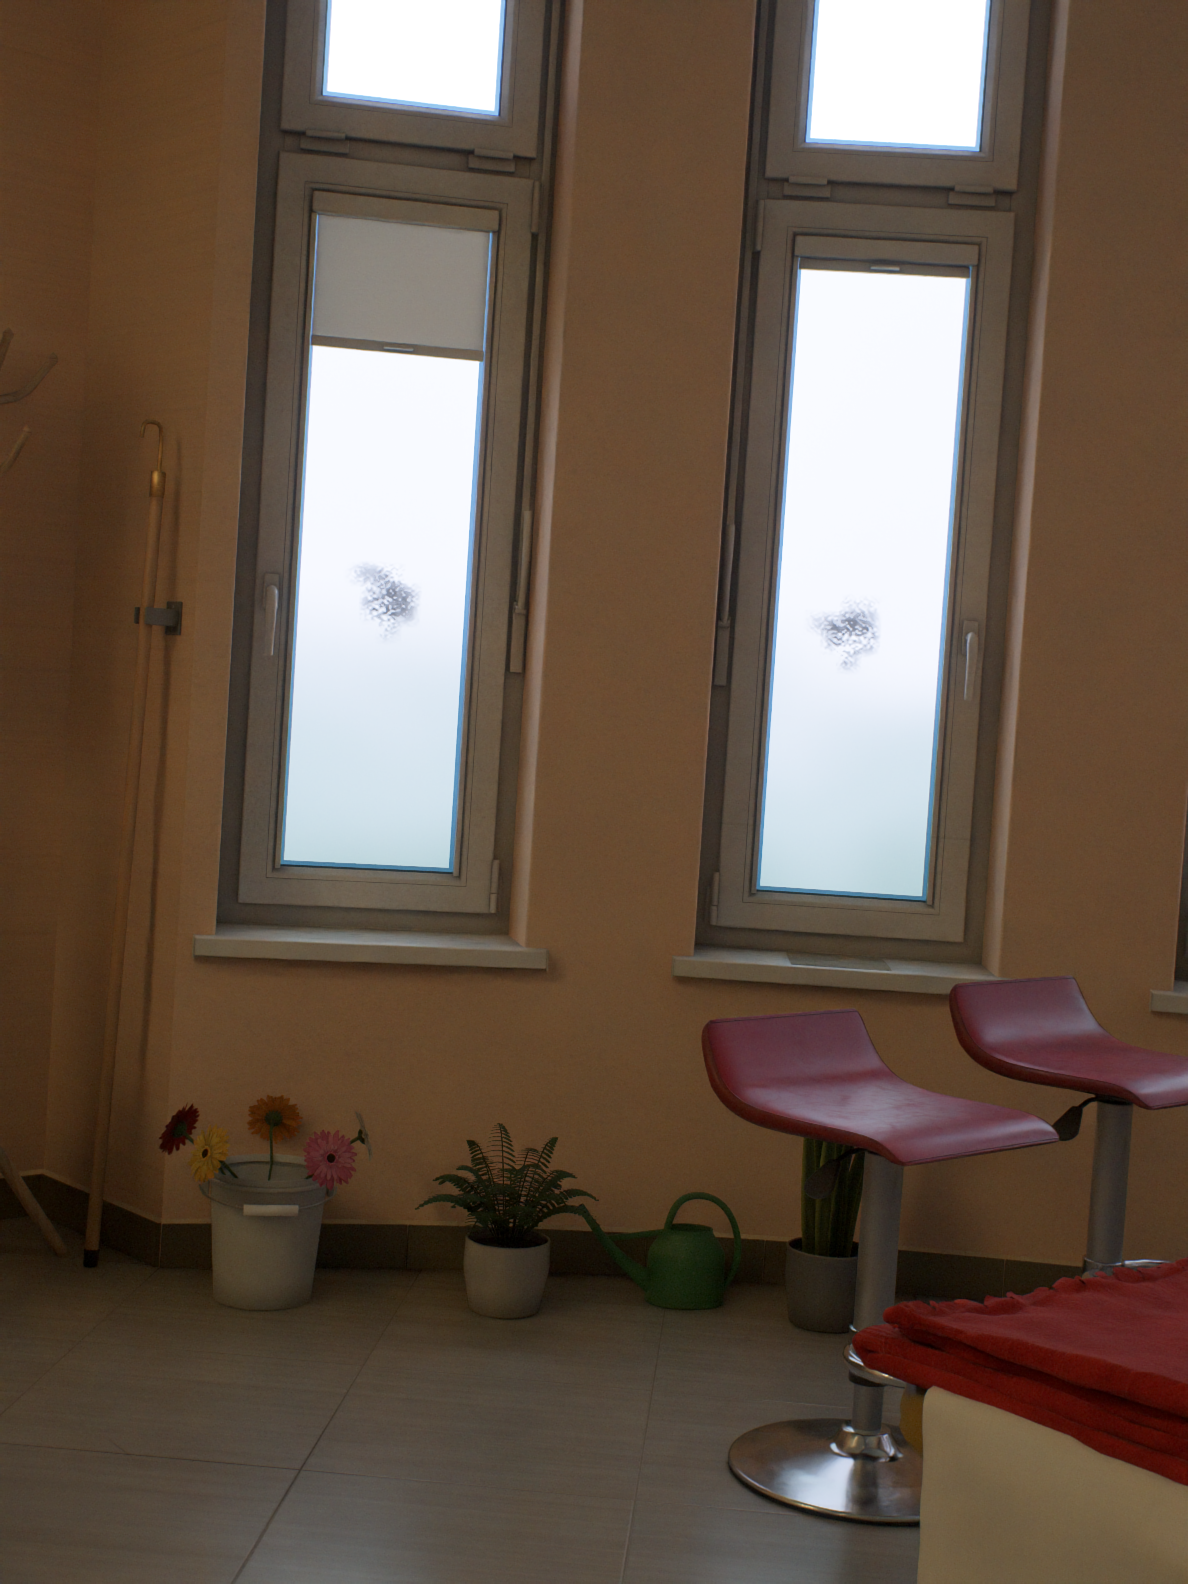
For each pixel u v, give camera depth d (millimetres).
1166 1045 3826
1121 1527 1321
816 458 4042
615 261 3817
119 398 3918
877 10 4004
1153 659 3809
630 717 3859
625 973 3881
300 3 3870
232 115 3680
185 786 3726
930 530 4040
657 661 3858
